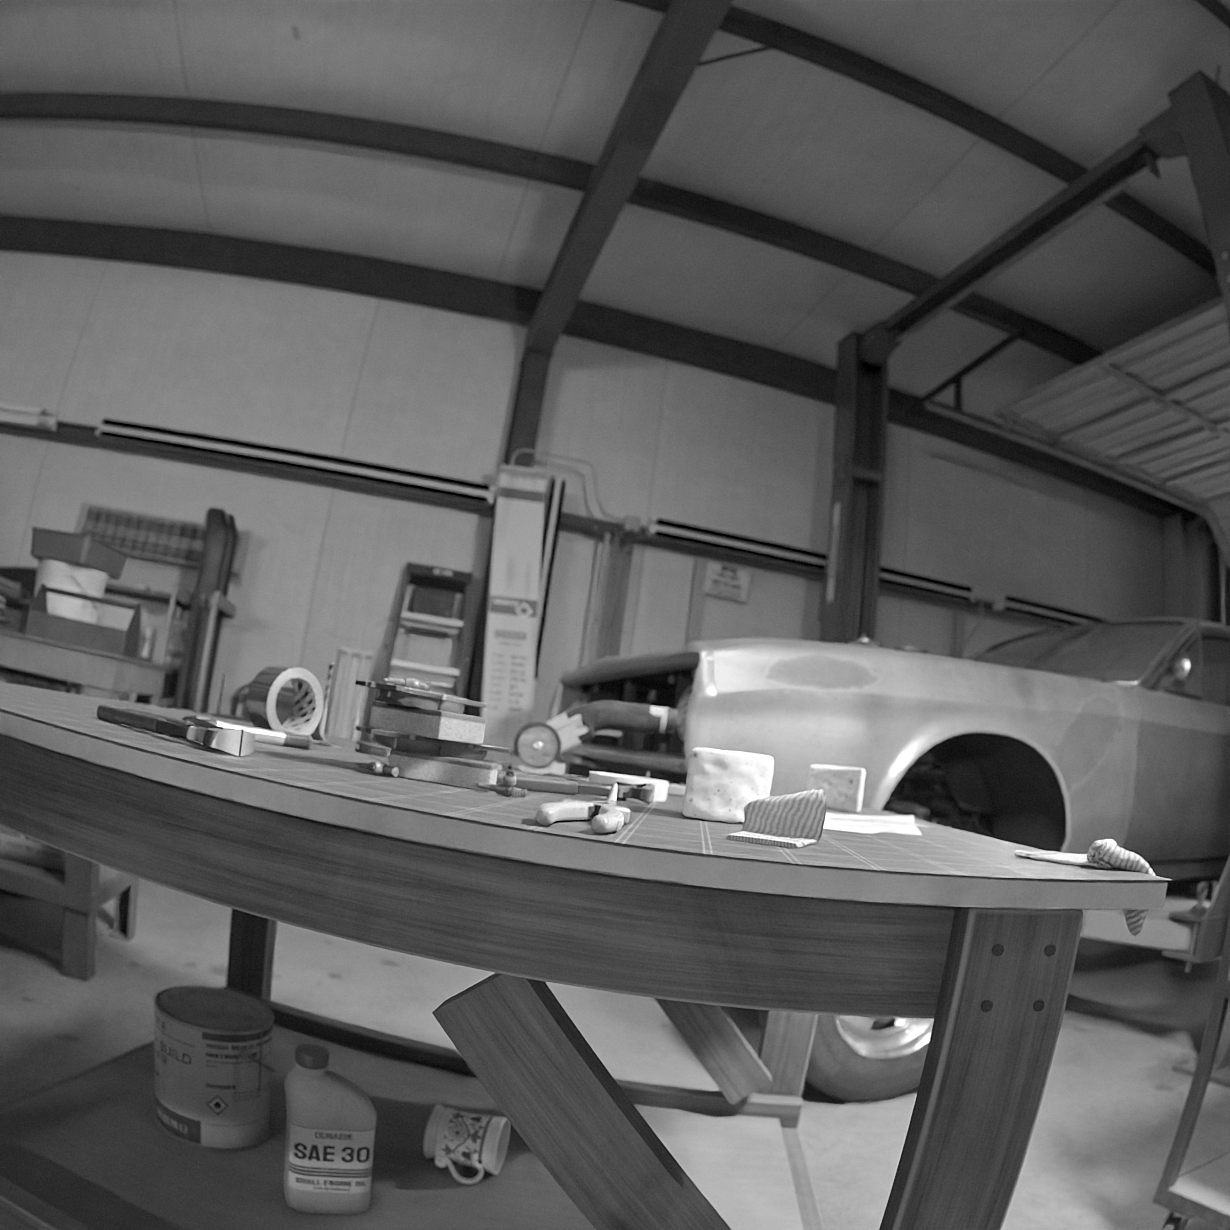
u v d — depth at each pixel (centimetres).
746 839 62.1
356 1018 209.8
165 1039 90.3
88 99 350.4
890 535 601.6
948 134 348.0
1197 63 252.0
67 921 180.8
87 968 180.2
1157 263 391.6
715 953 54.7
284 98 370.5
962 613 603.5
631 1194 55.1
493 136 399.9
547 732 133.0
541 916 56.5
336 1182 80.5
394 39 328.9
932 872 50.2
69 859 183.7
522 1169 101.7
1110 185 311.6
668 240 468.3
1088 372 446.0
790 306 518.8
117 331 483.5
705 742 214.7
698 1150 113.8
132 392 482.4
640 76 316.0
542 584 498.1
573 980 55.4
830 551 510.4
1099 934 230.4
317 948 270.8
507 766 126.7
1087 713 243.5
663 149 394.0
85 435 452.0
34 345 466.6
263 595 488.6
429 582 507.4
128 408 480.8
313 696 114.4
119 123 376.2
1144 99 284.8
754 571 570.7
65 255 476.2
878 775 221.4
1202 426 455.9
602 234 401.5
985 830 311.8
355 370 521.0
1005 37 278.7
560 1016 60.4
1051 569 640.0
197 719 88.2
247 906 58.7
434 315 539.0
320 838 59.1
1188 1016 238.8
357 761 94.2
